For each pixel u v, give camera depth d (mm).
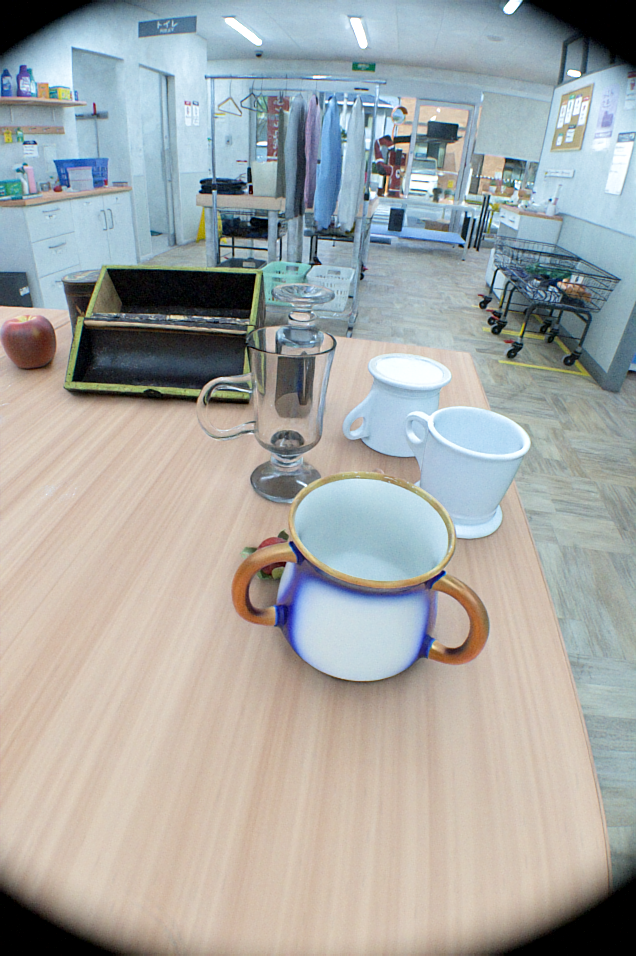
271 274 2911
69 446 488
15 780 221
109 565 355
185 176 5505
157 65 4270
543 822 220
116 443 498
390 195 5865
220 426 541
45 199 2586
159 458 479
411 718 270
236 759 245
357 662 261
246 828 216
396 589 231
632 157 2472
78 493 424
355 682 288
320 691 282
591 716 1034
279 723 264
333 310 3011
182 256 5224
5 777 221
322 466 485
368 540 344
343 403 610
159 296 690
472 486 375
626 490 1837
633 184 2472
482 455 354
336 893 193
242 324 608
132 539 380
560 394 2600
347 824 220
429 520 286
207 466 473
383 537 334
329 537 338
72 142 3387
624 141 2559
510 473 373
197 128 5537
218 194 3685
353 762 247
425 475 408
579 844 209
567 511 1698
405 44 4933
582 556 1499
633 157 2459
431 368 502
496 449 424
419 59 5618
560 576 1419
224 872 198
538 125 6241
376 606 243
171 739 251
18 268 2692
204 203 3711
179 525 398
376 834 216
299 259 5143
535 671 299
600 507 1730
